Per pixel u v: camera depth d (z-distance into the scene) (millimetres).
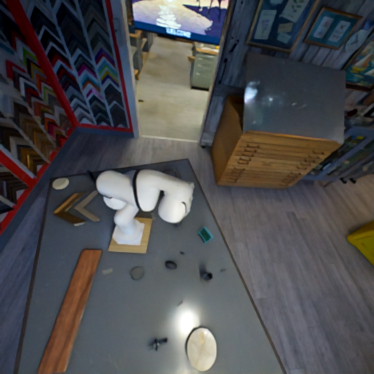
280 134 1583
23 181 1648
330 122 1698
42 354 608
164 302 761
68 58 1772
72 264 794
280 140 1650
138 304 741
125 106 2259
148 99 3567
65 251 823
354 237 2057
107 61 1794
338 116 1715
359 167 2618
